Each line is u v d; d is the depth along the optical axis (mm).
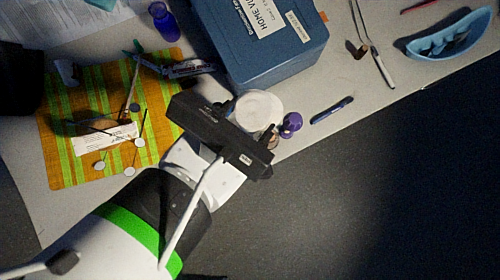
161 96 739
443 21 775
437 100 1572
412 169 1512
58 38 763
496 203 1488
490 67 1599
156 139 721
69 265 201
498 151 1529
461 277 1433
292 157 1519
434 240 1456
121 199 251
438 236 1460
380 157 1521
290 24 641
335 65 757
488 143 1535
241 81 619
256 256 1438
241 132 285
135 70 730
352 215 1472
